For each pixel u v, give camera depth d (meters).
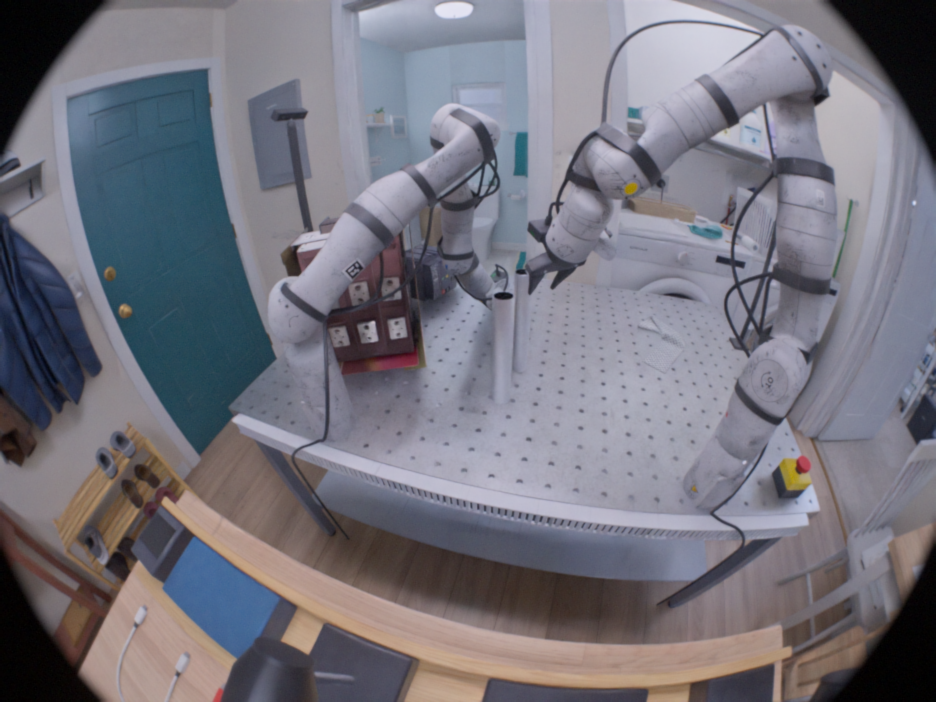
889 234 0.558
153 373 1.150
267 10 0.820
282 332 0.476
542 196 1.175
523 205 3.471
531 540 0.943
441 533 0.979
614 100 0.879
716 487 0.423
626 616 0.845
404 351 0.820
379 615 0.268
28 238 0.369
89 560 0.544
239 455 1.490
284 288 0.461
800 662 0.240
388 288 0.699
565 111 0.970
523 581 1.017
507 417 0.700
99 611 0.431
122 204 0.817
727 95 0.209
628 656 0.210
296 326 0.482
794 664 0.248
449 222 0.656
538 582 1.008
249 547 0.317
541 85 0.921
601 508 0.503
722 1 0.441
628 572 0.807
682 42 1.061
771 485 0.458
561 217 0.444
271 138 1.247
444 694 0.193
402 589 1.003
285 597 0.242
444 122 0.466
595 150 0.334
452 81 2.806
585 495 0.525
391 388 0.778
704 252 1.170
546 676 0.186
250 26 0.876
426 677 0.207
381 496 1.096
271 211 1.537
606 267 1.264
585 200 0.397
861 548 0.381
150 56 0.572
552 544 0.924
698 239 1.194
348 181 1.331
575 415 0.682
